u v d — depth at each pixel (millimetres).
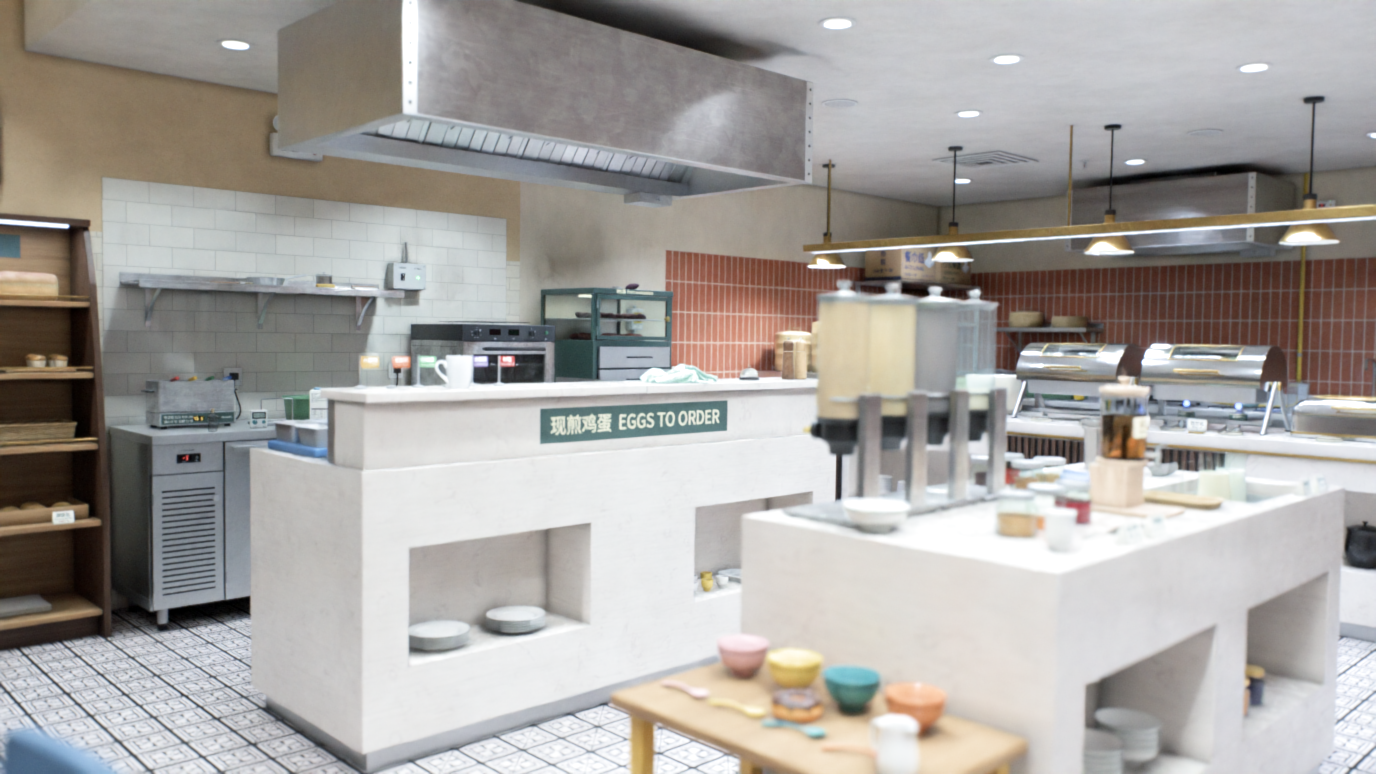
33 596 4599
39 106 4664
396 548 3160
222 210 5219
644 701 2166
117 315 4912
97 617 4539
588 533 3686
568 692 3632
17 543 4654
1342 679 4156
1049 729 1978
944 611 2136
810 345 7764
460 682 3332
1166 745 2614
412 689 3216
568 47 3571
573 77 3591
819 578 2368
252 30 4258
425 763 3226
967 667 2101
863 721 2069
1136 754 2473
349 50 3398
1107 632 2112
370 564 3104
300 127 3671
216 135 5187
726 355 7724
